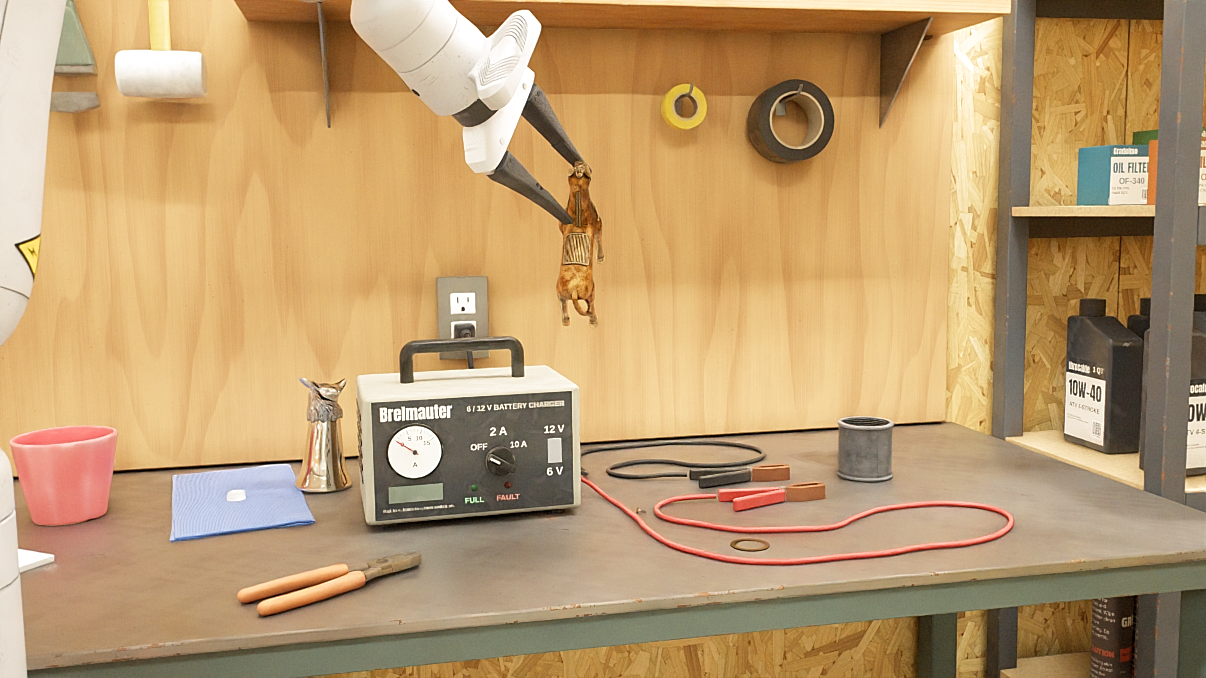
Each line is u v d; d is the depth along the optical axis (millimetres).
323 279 1473
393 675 1574
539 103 961
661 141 1552
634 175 1549
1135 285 1764
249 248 1449
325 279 1474
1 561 476
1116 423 1549
